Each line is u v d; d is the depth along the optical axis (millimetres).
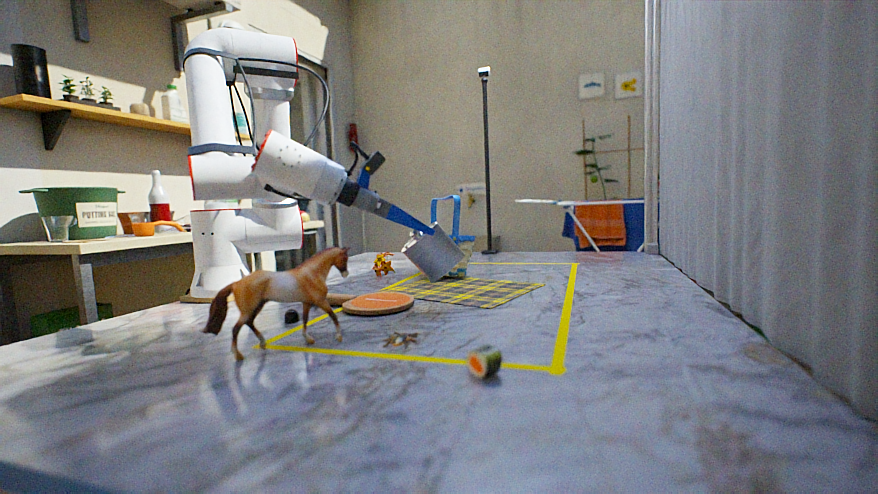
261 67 985
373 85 4013
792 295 546
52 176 1774
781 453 349
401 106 3944
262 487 335
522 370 541
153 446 401
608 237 2494
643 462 345
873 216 384
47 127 1731
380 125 4035
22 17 1684
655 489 313
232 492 330
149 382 555
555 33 3438
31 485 377
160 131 2224
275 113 1033
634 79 3279
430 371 551
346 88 3942
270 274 633
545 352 600
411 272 1351
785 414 408
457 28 3694
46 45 1758
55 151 1785
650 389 473
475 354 523
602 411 429
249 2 2819
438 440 390
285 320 811
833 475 320
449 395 480
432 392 489
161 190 1940
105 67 1973
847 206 429
